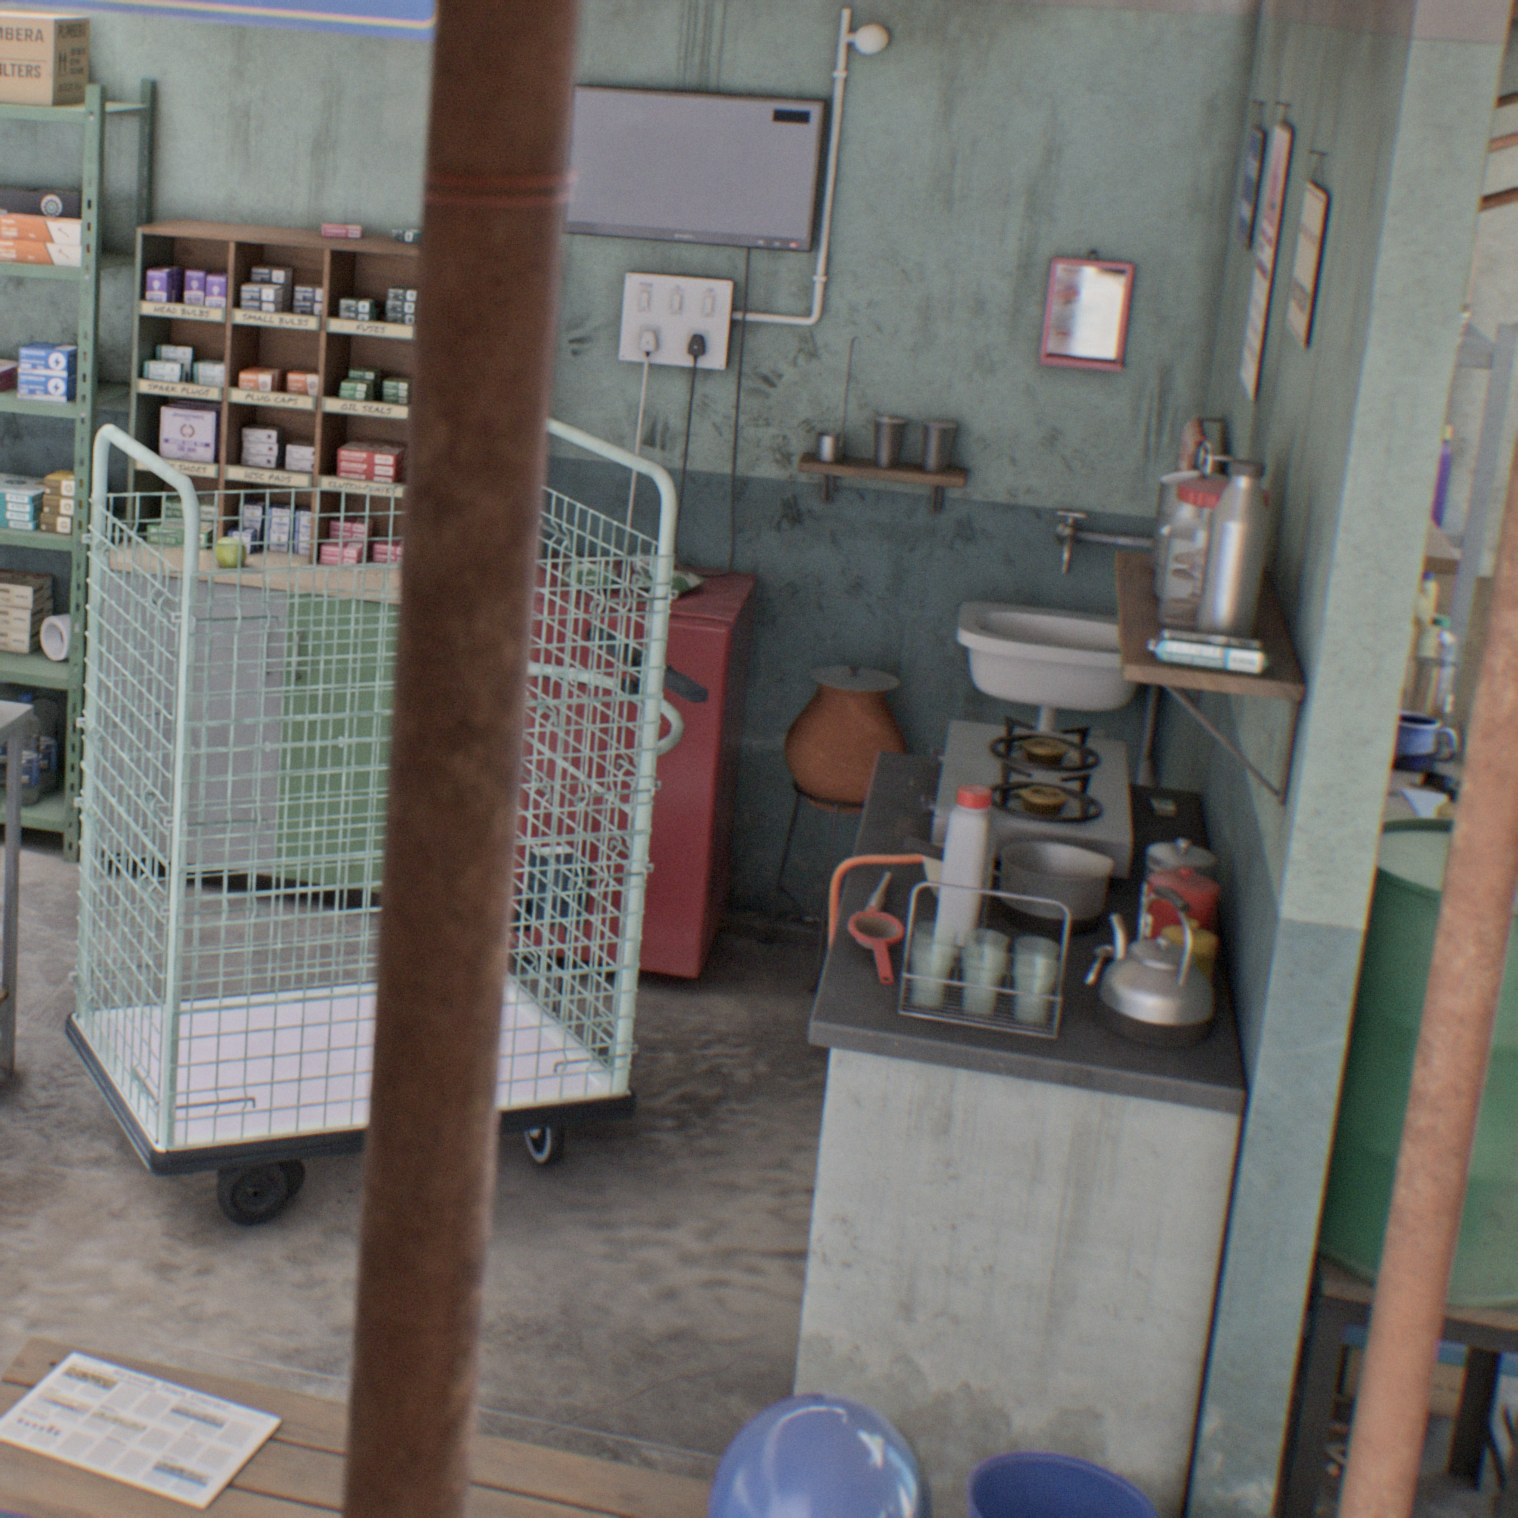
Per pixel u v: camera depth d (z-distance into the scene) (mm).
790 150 5483
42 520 5930
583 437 4560
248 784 5806
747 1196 4561
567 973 4415
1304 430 3501
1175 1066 3292
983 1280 3400
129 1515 2814
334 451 5897
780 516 5738
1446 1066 2216
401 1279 1115
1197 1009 3347
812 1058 5156
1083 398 5490
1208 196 5329
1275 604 3545
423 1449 1133
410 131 5797
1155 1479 3389
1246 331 4512
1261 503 3224
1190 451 4644
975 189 5463
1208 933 3548
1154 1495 3394
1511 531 2119
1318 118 3806
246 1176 4345
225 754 5807
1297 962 3150
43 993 5286
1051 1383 3403
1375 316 2965
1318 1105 3180
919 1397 3462
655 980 5513
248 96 5891
